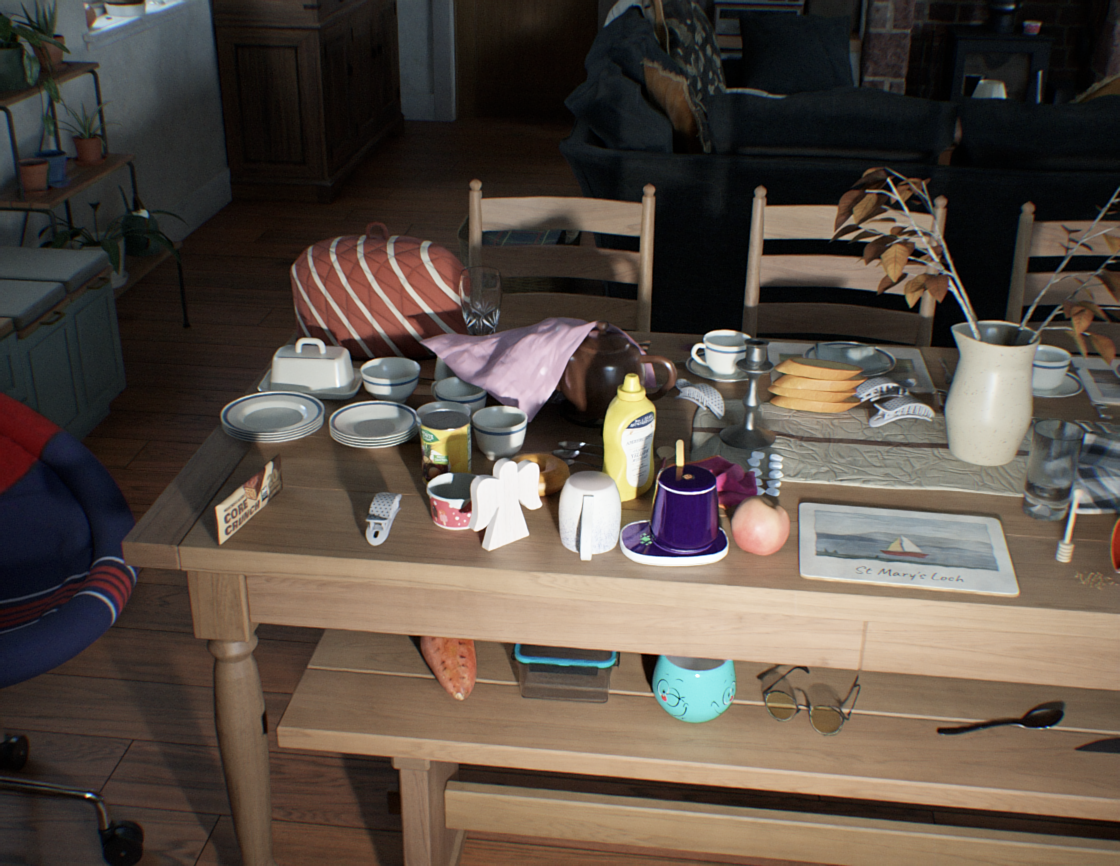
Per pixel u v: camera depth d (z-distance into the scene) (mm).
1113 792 1919
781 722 2058
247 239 5787
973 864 2163
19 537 2258
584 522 1851
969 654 1886
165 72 5543
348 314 2506
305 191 6268
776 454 2178
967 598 1805
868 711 2085
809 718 2067
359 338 2524
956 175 3906
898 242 1918
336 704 2089
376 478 2107
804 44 6389
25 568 2209
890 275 1879
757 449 2204
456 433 2036
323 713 2069
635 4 5615
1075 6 7348
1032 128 3806
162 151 5563
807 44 6388
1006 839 2143
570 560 1886
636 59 4808
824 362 2331
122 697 2859
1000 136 3808
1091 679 1879
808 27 6458
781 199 4036
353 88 6568
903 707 2094
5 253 3884
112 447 3946
